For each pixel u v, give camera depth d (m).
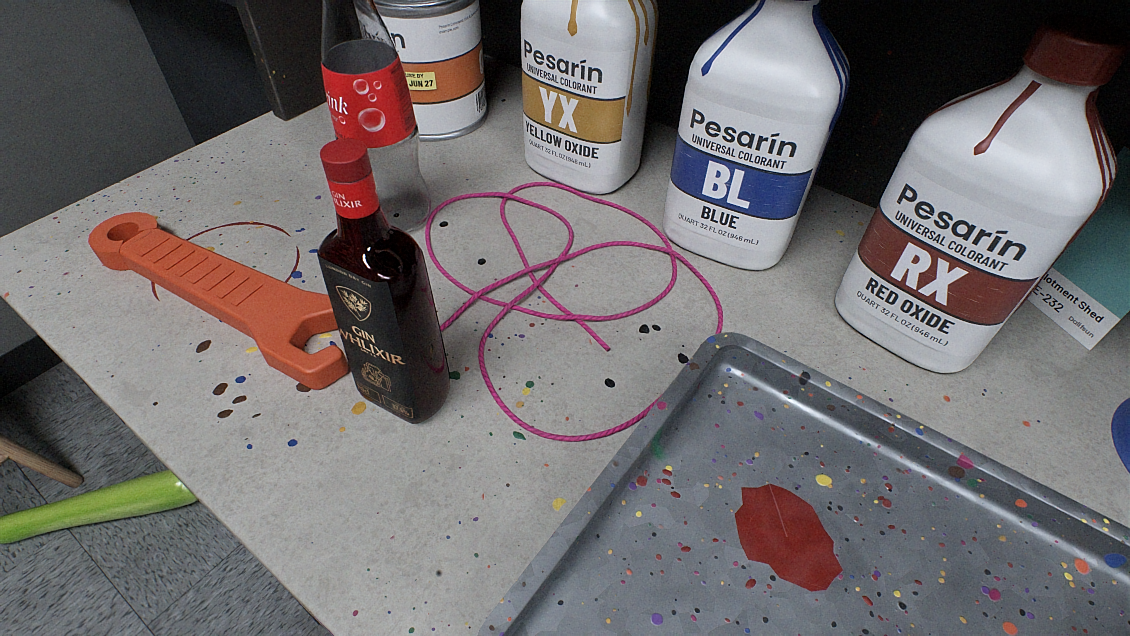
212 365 0.414
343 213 0.285
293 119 0.620
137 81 1.387
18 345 1.443
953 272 0.369
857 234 0.520
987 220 0.340
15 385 1.475
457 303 0.457
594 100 0.479
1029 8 0.401
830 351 0.434
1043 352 0.438
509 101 0.653
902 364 0.428
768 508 0.350
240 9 0.545
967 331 0.387
